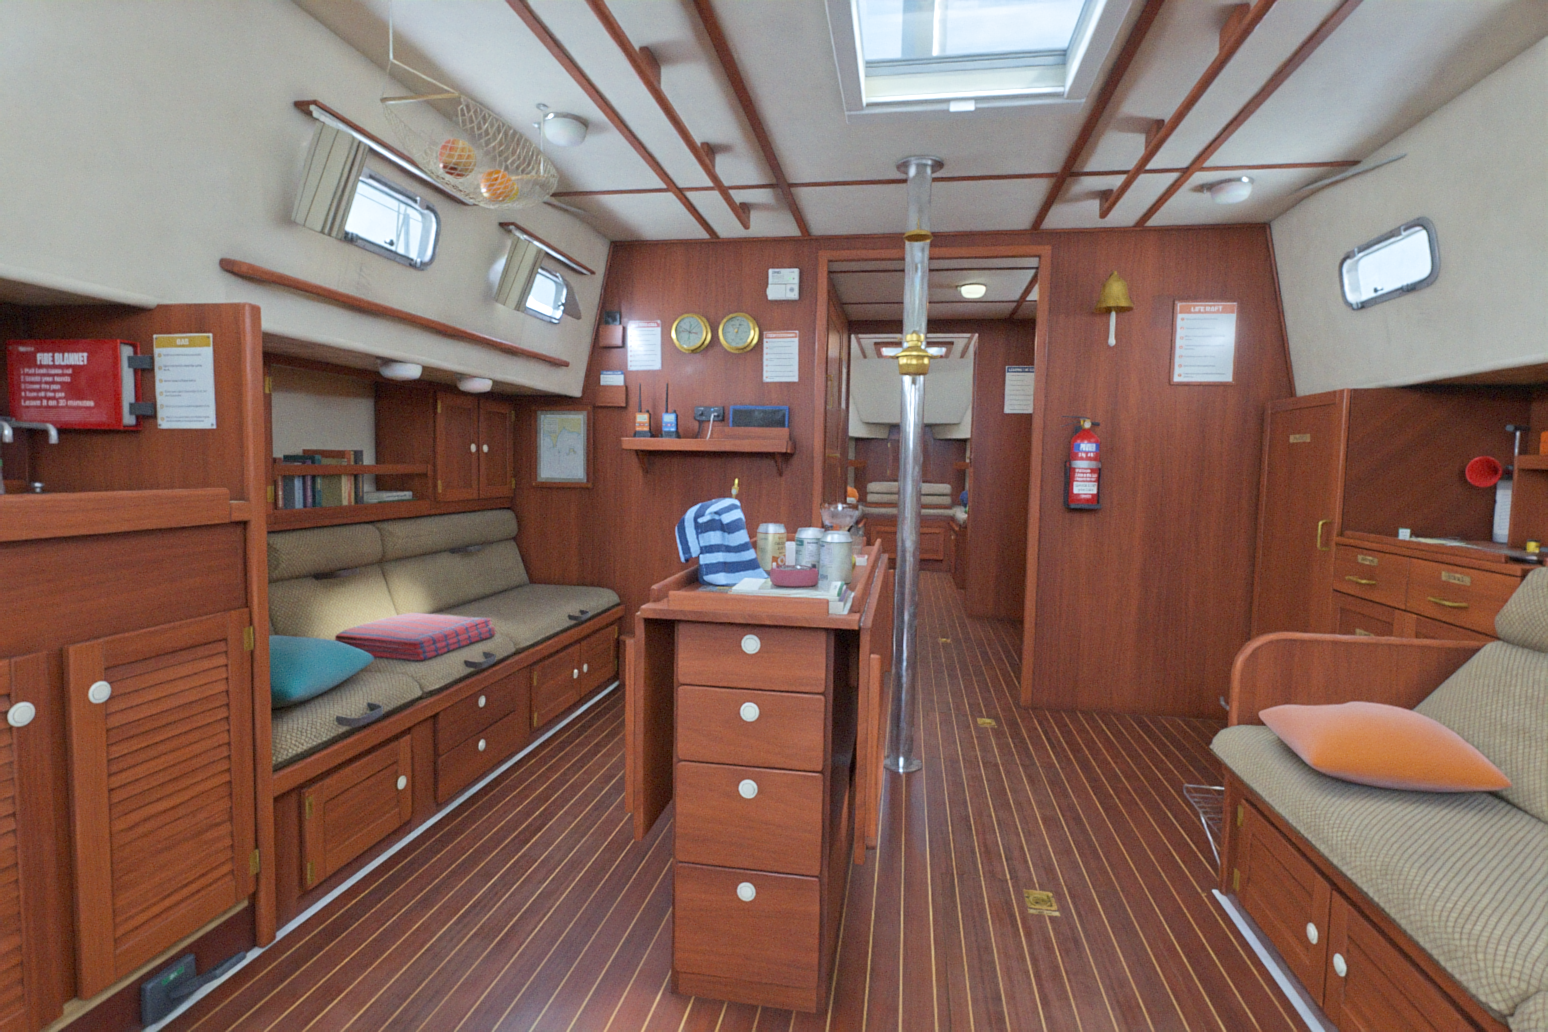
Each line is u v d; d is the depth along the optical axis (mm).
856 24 1647
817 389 3242
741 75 1892
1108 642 3123
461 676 2227
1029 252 3068
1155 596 3082
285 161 1695
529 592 3282
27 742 1109
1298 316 2833
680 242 3304
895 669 2515
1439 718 1600
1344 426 2412
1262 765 1572
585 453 3432
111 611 1238
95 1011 1234
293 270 1781
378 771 1869
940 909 1723
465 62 1857
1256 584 2970
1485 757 1355
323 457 2537
